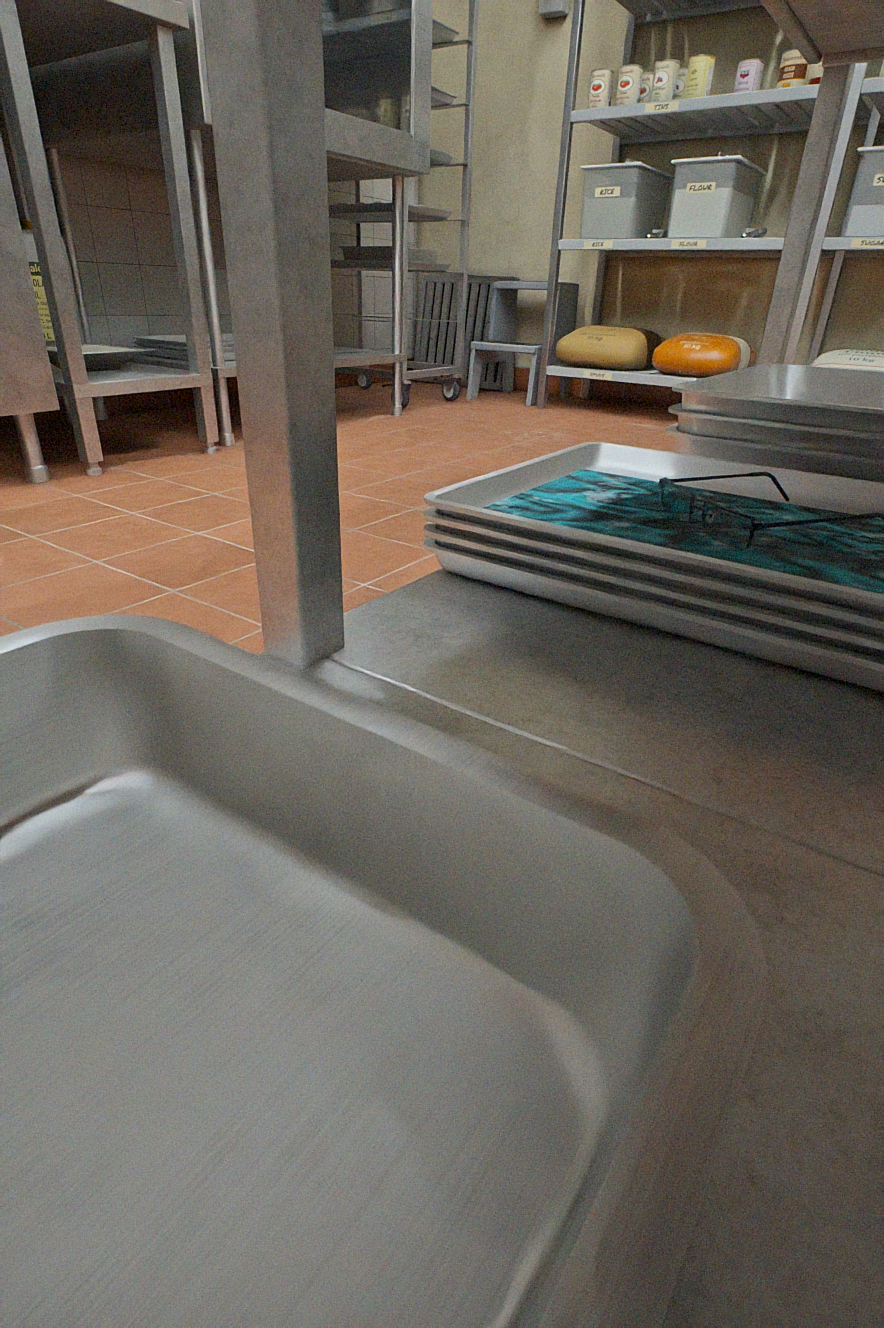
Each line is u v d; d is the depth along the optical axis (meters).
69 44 1.609
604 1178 0.105
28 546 1.197
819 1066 0.215
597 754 0.358
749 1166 0.190
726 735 0.377
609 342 2.572
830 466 0.763
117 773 0.281
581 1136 0.168
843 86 1.041
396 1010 0.197
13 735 0.254
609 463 0.772
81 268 2.173
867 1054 0.219
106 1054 0.183
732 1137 0.196
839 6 0.857
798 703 0.409
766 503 0.645
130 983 0.202
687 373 2.492
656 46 2.535
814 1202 0.182
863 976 0.244
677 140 2.588
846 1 0.842
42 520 1.327
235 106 0.309
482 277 3.187
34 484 1.555
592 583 0.500
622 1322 0.090
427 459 1.909
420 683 0.417
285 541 0.396
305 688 0.230
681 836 0.305
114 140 1.813
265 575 0.418
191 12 1.497
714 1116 0.114
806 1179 0.187
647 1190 0.104
